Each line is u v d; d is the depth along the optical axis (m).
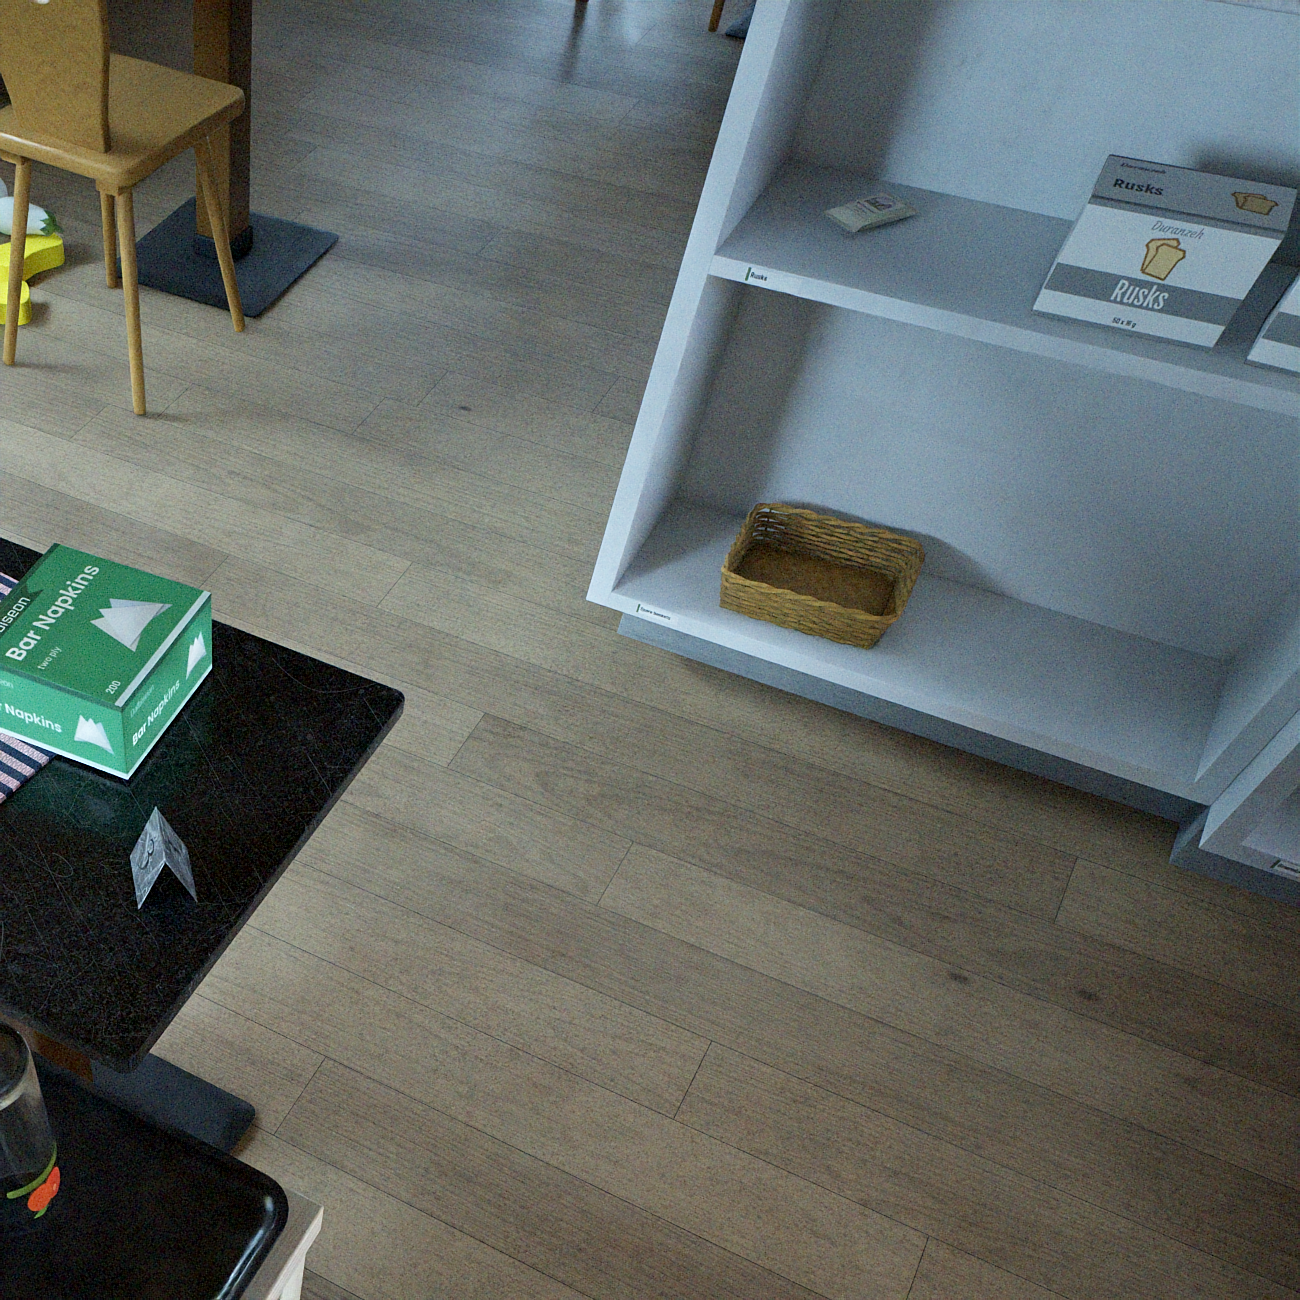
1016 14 1.697
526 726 2.260
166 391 2.843
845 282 1.751
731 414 2.238
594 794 2.169
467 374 2.845
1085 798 2.131
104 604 1.163
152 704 1.147
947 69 1.771
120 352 2.931
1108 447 1.988
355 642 2.390
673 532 2.342
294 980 1.979
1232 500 1.955
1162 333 1.642
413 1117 1.843
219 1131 1.821
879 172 1.890
